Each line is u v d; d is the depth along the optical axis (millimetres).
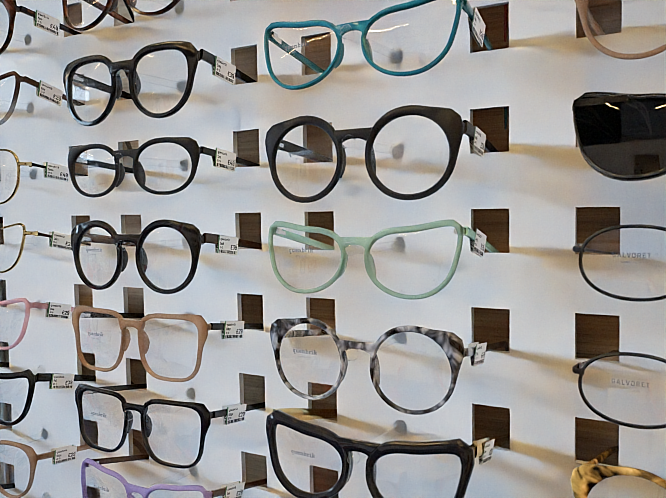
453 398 433
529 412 409
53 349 628
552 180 395
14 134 638
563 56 388
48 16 564
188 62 450
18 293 649
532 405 408
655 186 368
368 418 465
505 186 409
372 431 464
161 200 549
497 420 544
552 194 395
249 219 655
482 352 398
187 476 553
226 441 530
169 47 456
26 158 631
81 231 511
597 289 330
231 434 527
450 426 435
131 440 588
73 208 603
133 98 472
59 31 598
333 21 461
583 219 502
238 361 519
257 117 497
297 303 489
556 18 388
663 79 363
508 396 415
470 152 419
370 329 460
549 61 392
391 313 452
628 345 379
